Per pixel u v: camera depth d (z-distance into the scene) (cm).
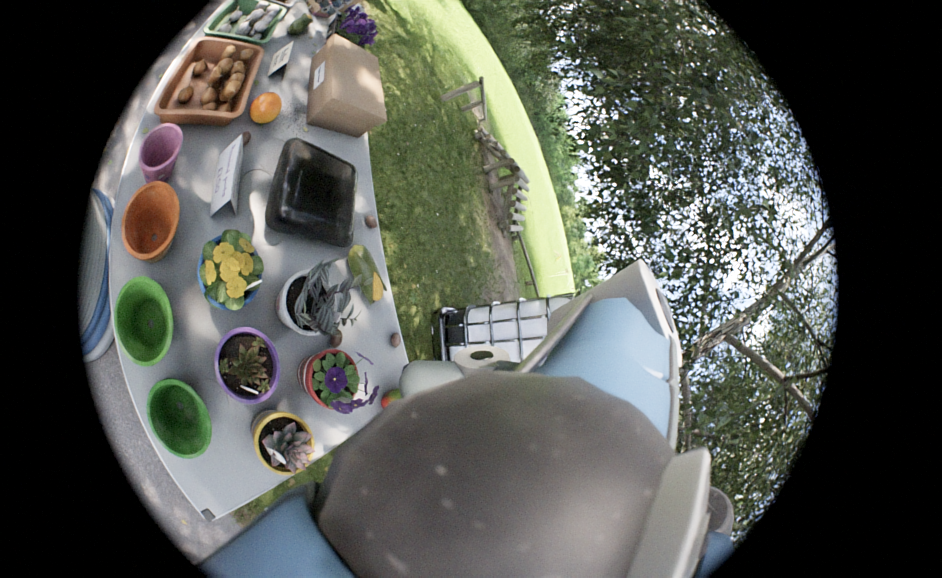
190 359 19.6
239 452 22.3
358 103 44.2
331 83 36.2
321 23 36.9
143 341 11.3
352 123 50.5
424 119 241.6
